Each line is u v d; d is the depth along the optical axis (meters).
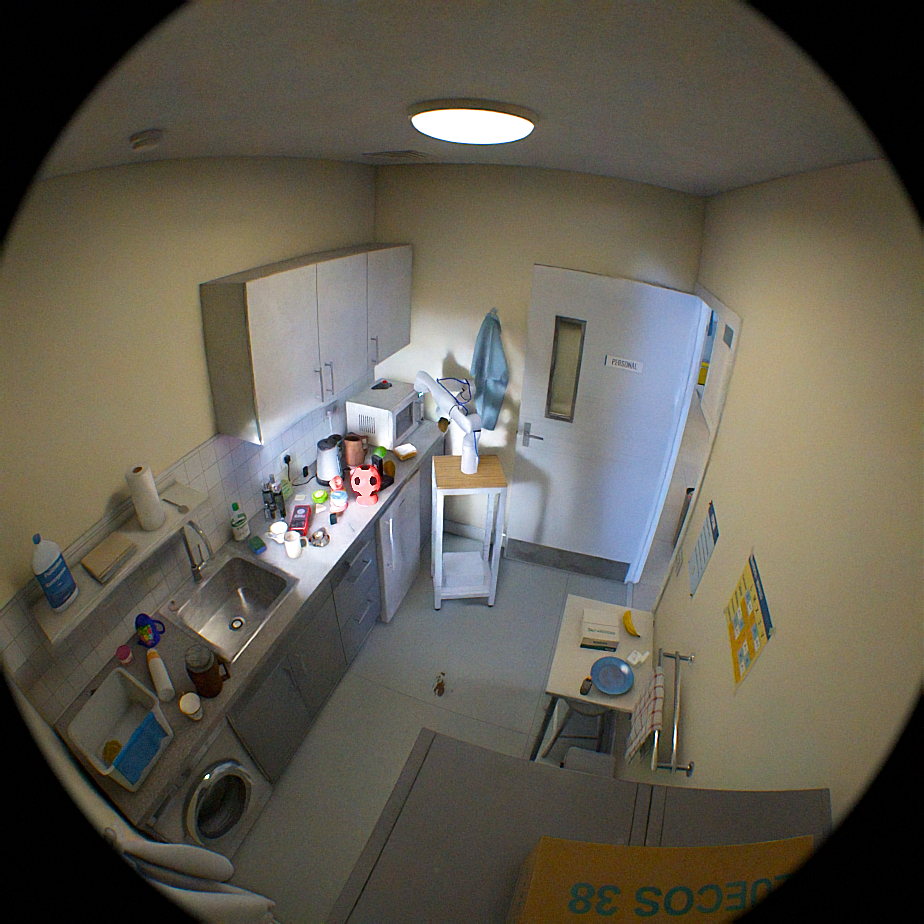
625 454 2.865
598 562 3.281
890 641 0.377
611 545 3.187
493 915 0.307
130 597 1.461
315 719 2.216
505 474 3.359
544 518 3.256
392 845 0.374
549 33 0.469
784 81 0.367
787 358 0.974
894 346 0.469
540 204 2.478
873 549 0.485
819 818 0.324
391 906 0.309
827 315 0.735
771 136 0.639
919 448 0.392
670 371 2.547
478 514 3.592
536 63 0.615
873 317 0.536
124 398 1.349
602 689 1.679
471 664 2.661
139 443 1.462
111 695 1.072
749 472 1.186
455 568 3.031
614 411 2.768
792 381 0.932
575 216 2.443
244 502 2.182
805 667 0.606
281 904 1.252
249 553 2.023
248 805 1.483
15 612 0.870
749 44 0.314
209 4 0.280
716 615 1.206
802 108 0.424
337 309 2.183
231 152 1.423
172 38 0.330
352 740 2.138
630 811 0.409
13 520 0.886
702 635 1.284
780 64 0.325
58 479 1.083
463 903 0.319
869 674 0.403
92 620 1.248
